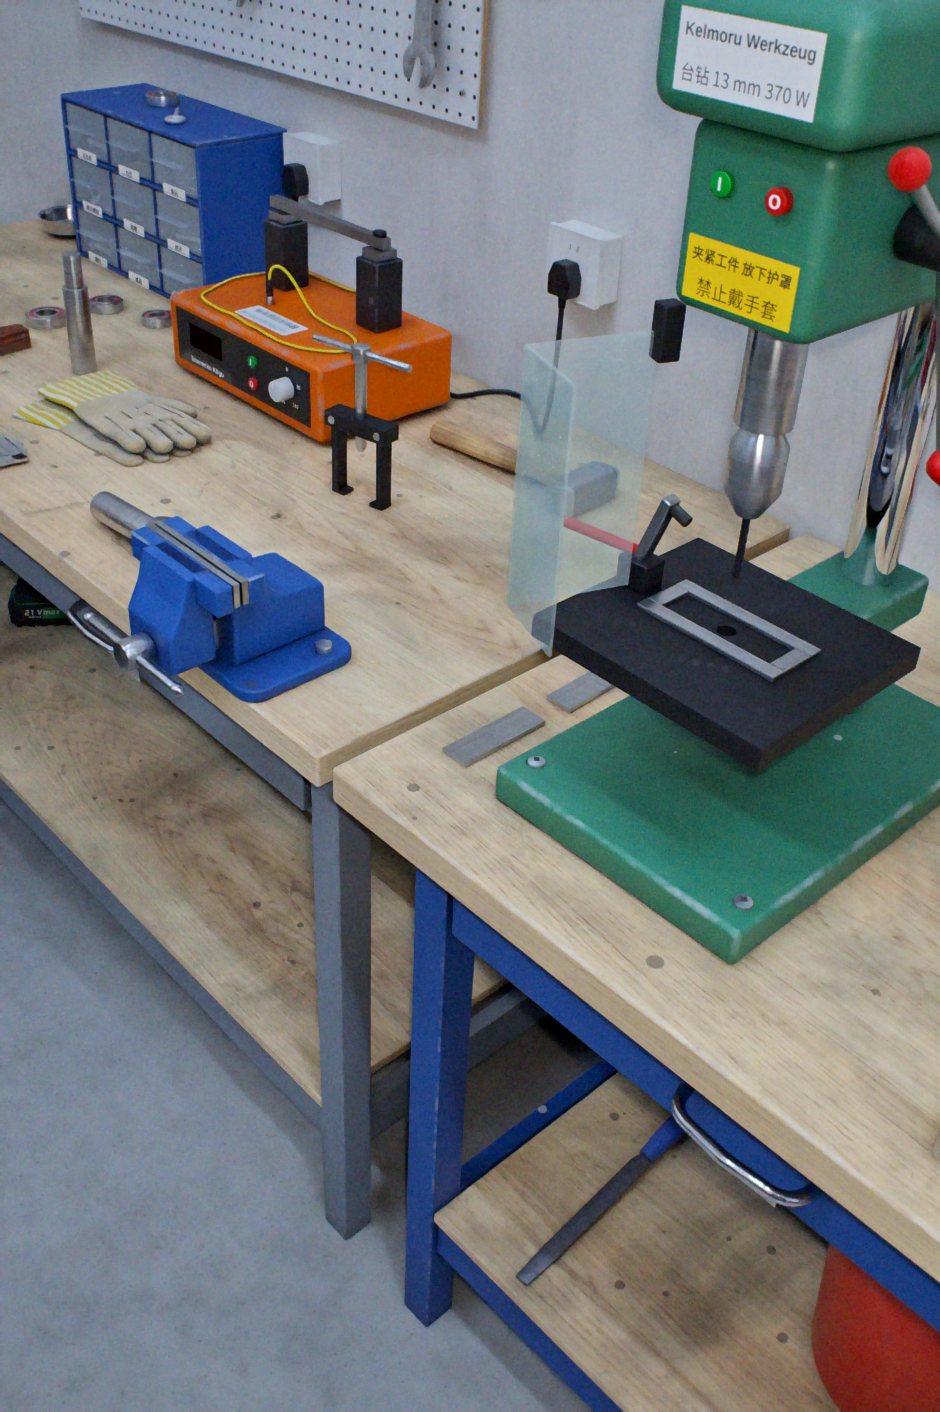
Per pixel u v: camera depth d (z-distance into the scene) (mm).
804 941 1029
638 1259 1476
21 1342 1614
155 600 1217
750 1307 1434
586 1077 1698
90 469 1625
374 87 1808
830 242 789
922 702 1237
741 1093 917
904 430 1056
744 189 809
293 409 1701
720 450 1633
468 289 1858
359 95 1875
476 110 1687
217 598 1172
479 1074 1980
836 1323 1295
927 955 1022
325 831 1357
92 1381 1579
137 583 1235
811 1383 1367
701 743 1171
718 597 1061
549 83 1617
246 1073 1962
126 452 1644
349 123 1913
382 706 1254
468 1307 1680
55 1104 1901
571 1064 2003
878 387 1439
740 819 1089
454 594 1424
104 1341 1621
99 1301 1663
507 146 1706
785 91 736
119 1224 1752
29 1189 1787
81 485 1590
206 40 2045
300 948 1836
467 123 1706
